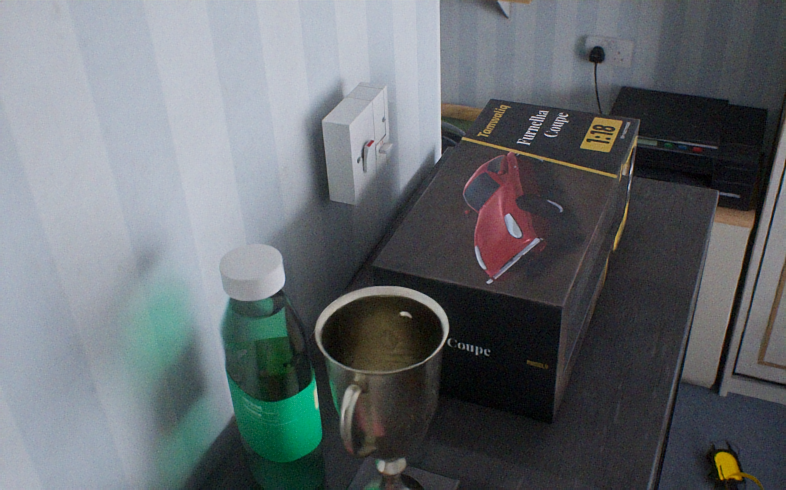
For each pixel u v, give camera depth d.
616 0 2.791
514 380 0.758
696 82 2.838
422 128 1.119
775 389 2.928
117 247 0.599
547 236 0.769
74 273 0.564
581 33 2.896
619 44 2.838
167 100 0.618
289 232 0.833
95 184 0.566
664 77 2.870
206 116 0.667
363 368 0.616
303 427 0.671
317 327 0.560
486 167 0.867
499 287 0.715
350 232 0.969
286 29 0.752
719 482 2.661
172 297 0.673
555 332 0.710
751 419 2.902
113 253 0.597
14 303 0.521
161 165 0.627
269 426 0.661
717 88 2.822
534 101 3.101
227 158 0.706
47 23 0.501
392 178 1.055
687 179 2.636
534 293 0.707
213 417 0.768
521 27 2.966
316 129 0.842
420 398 0.553
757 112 2.735
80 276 0.570
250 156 0.739
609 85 2.959
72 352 0.578
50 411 0.569
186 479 0.746
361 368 0.616
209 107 0.668
